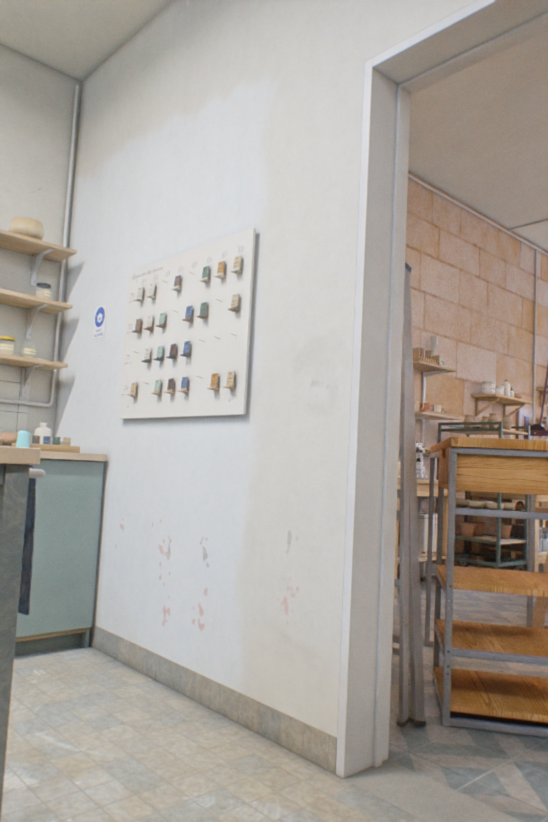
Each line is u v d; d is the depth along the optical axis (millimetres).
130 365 2800
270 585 2060
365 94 1956
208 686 2240
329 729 1826
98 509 2881
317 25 2148
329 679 1843
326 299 1996
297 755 1900
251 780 1736
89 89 3462
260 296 2234
